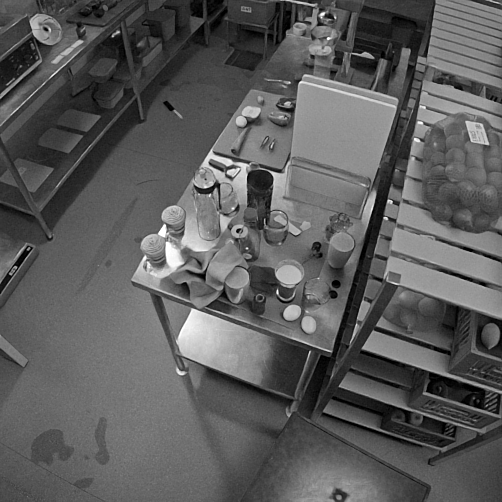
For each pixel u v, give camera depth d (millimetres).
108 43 3209
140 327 2277
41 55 2199
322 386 1974
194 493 1821
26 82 2050
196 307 1374
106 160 2980
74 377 2109
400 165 1723
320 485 1480
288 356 1922
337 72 2041
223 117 3249
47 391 2061
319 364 2179
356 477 1494
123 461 1889
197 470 1879
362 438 1968
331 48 2224
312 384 2120
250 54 3769
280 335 1308
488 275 986
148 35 3283
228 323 2008
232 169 1690
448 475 1858
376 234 1998
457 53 1573
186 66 3650
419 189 1137
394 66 2082
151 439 1952
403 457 1913
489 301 946
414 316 1282
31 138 2727
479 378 1191
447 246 1032
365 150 1376
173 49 3331
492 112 1356
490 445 1930
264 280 1387
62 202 2760
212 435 1972
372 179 1461
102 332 2255
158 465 1886
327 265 1447
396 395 1574
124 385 2097
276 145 1752
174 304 2359
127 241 2590
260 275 1399
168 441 1950
